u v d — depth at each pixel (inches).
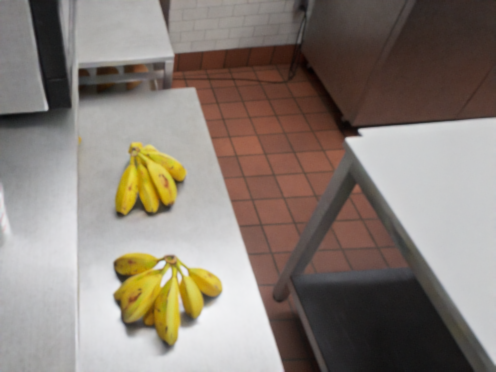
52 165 19.80
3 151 20.72
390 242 74.29
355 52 83.88
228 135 95.52
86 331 32.61
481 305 32.08
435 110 83.98
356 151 43.48
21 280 15.91
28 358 13.96
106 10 59.31
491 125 44.48
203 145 44.95
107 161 44.57
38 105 21.35
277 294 67.34
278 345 64.32
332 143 91.21
